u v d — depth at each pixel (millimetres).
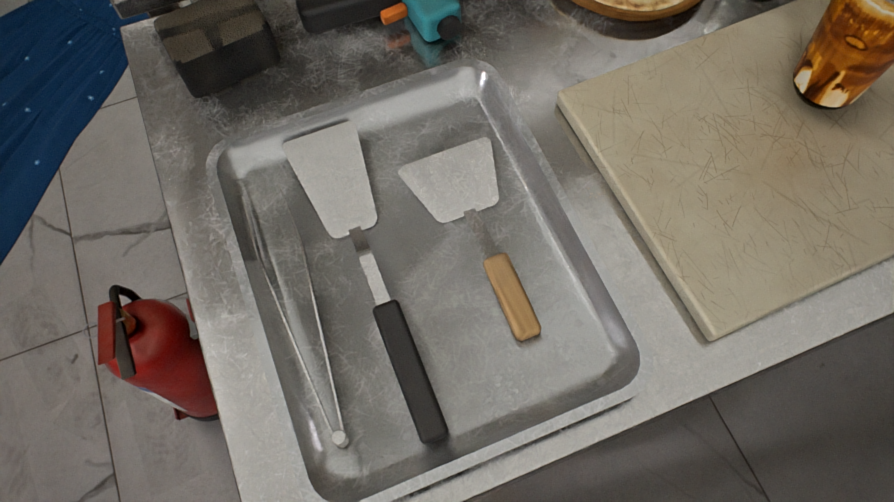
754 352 571
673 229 600
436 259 610
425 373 544
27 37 1855
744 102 658
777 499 1333
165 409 1425
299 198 639
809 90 627
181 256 617
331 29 725
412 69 706
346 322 586
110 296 1063
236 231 605
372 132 670
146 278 1554
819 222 601
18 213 1620
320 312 590
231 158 645
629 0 710
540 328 566
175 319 1125
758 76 671
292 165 636
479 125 672
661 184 620
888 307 587
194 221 632
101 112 1757
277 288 600
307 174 634
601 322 580
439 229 623
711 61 680
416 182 636
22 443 1399
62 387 1448
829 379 1433
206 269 611
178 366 1133
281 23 735
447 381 562
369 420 549
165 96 695
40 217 1626
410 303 592
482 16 735
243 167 652
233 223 608
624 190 618
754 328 580
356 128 671
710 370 565
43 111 1731
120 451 1389
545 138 667
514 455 538
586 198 637
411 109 680
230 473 1368
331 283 601
